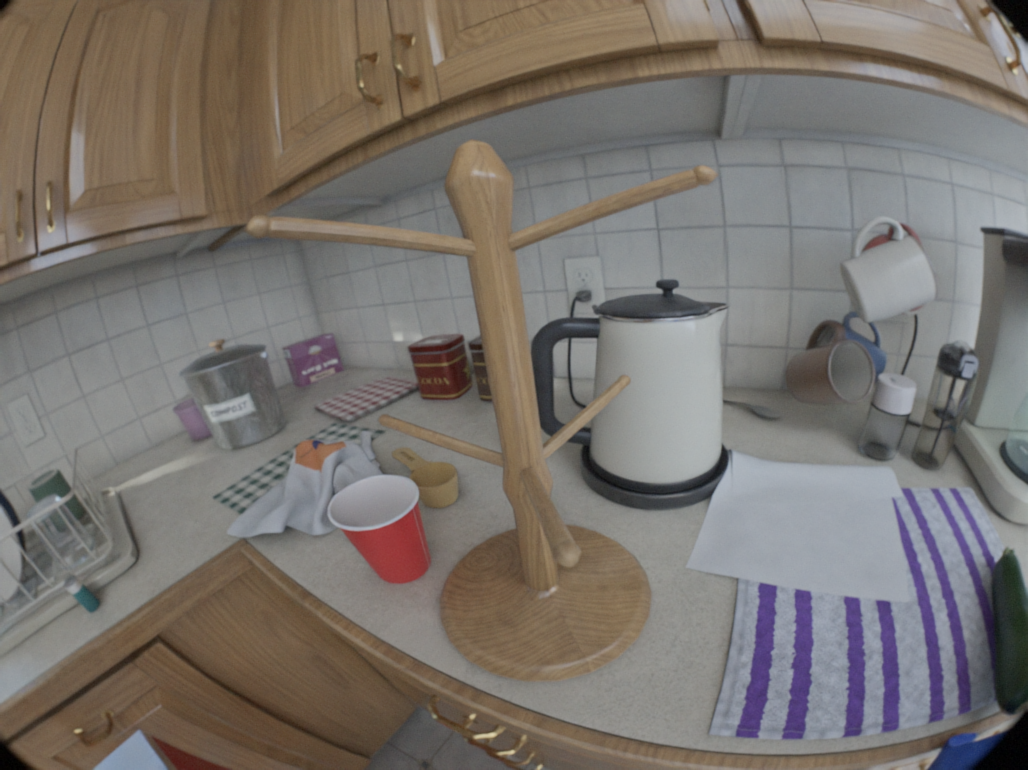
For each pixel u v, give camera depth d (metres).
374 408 0.728
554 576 0.246
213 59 0.410
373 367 1.049
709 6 0.166
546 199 0.624
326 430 0.650
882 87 0.155
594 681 0.186
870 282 0.243
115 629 0.186
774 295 0.502
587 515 0.363
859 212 0.370
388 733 0.574
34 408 0.393
